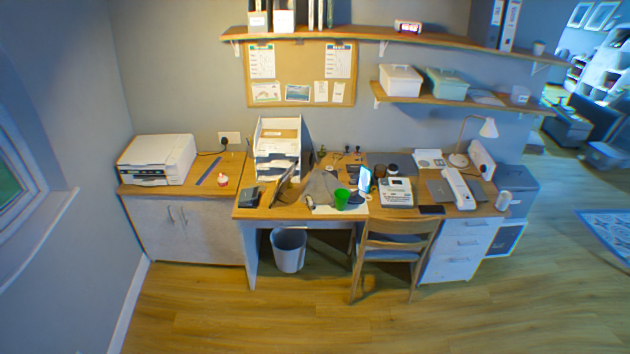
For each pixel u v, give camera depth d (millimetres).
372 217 1596
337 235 2581
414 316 1975
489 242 1872
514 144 2136
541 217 2658
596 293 1946
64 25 1229
